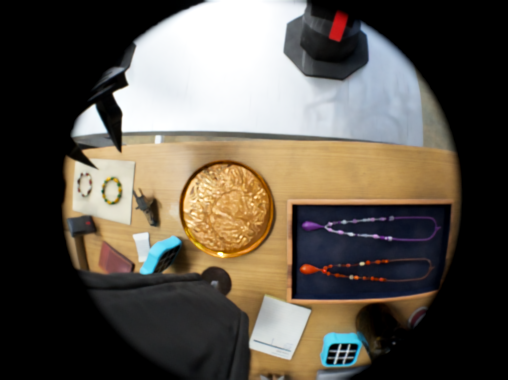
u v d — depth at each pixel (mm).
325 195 337
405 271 318
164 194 376
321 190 338
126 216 387
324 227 328
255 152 351
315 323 346
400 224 317
